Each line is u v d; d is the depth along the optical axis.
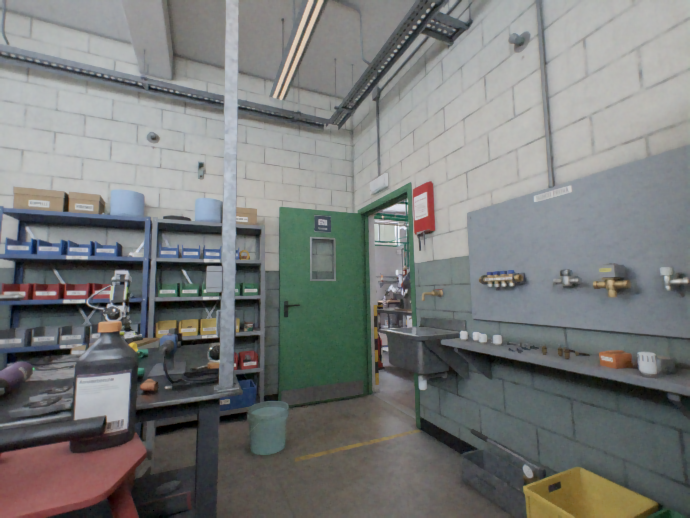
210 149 3.378
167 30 2.774
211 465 0.997
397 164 3.141
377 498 1.822
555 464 1.706
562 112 1.715
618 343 1.464
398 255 9.955
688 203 1.255
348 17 2.897
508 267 1.962
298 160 3.770
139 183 3.083
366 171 3.732
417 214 2.733
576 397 1.618
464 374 2.243
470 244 2.241
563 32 1.725
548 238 1.743
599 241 1.523
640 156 1.409
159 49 2.872
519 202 1.906
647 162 1.371
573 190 1.634
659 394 1.334
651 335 1.360
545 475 1.618
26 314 2.667
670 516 1.271
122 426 0.648
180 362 1.394
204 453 0.992
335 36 3.106
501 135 2.057
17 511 0.457
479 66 2.238
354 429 2.733
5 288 2.408
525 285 1.858
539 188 1.817
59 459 0.597
